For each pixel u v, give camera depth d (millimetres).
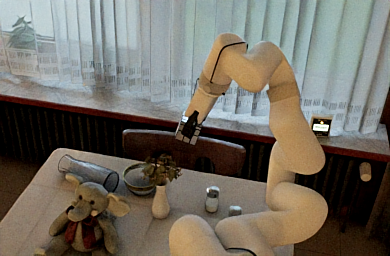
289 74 1168
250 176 2414
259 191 1661
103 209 1383
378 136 2210
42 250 1361
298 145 1154
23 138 2657
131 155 1838
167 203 1526
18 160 2952
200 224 1075
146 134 1817
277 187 1255
